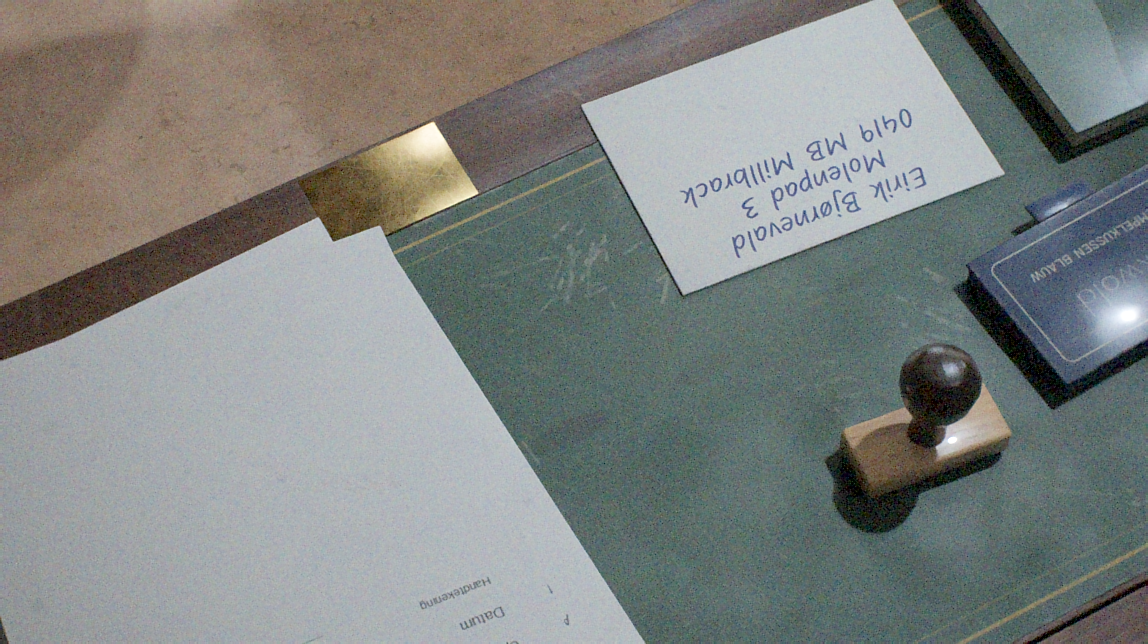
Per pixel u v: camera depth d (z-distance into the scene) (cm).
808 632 91.7
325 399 97.5
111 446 96.4
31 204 194.7
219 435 96.7
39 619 92.4
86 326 99.6
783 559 93.4
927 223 101.9
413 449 96.2
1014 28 105.3
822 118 104.8
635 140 104.3
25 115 199.6
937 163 103.4
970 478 95.3
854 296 100.0
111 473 95.8
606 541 93.9
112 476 95.7
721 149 104.0
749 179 103.1
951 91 105.7
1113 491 94.9
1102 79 103.7
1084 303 97.9
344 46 203.2
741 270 100.6
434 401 97.4
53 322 99.8
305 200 103.0
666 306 99.8
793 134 104.4
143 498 95.1
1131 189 101.0
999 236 101.5
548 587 92.8
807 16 108.1
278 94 200.5
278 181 195.7
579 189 103.1
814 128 104.5
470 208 102.7
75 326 99.6
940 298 99.9
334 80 201.2
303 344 99.0
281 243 101.7
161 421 97.0
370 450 96.2
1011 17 105.7
